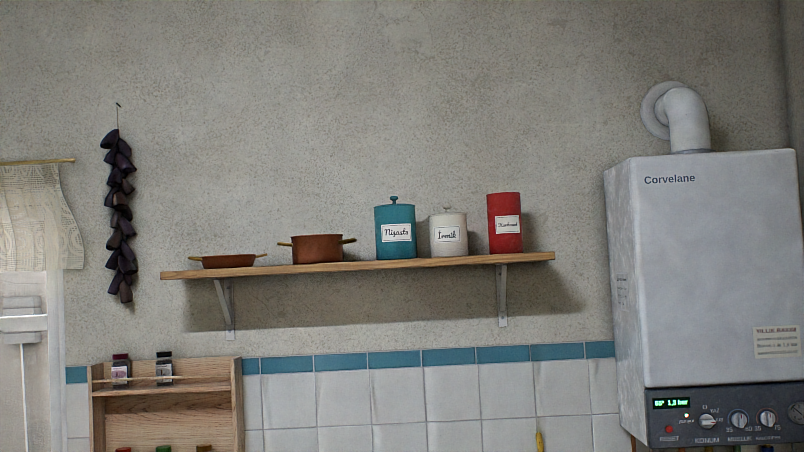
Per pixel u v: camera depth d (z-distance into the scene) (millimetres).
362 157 2234
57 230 2222
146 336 2227
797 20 2118
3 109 2273
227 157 2246
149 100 2261
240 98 2253
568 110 2222
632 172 1914
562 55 2231
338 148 2237
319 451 2192
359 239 2222
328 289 2218
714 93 2212
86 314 2236
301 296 2219
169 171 2249
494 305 2201
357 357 2201
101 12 2278
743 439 1869
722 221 1897
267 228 2232
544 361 2187
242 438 2170
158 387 2158
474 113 2230
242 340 2218
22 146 2266
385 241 2061
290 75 2252
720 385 1897
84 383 2223
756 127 2204
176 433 2201
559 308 2195
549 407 2178
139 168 2252
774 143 2200
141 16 2274
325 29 2256
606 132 2216
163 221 2242
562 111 2223
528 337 2194
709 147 2031
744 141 2203
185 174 2247
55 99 2270
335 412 2196
